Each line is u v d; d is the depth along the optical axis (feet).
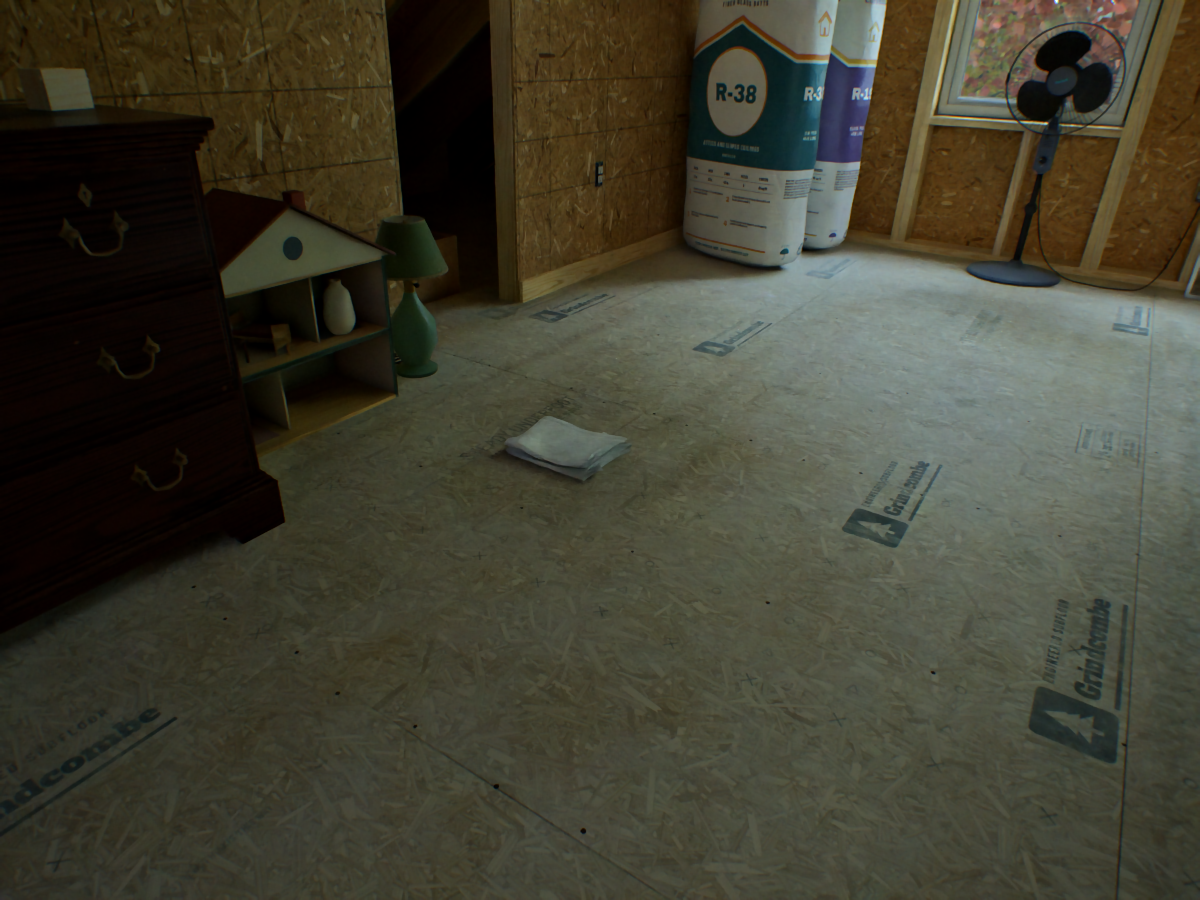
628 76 10.928
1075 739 3.903
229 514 5.083
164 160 4.162
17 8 4.995
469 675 4.209
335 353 7.759
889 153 13.545
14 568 4.070
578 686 4.155
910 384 8.047
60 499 4.168
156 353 4.386
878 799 3.567
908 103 13.088
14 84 5.094
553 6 9.232
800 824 3.443
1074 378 8.303
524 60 9.074
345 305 6.790
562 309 10.052
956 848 3.355
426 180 17.392
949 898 3.155
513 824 3.412
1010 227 12.923
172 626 4.502
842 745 3.841
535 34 9.107
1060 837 3.412
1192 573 5.193
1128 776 3.710
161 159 4.148
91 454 4.239
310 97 6.911
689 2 11.724
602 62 10.336
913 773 3.700
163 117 4.176
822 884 3.197
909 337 9.376
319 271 6.329
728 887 3.177
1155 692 4.208
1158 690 4.221
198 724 3.866
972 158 12.860
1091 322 10.077
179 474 4.661
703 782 3.629
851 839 3.383
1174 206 11.603
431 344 7.805
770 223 11.490
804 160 11.154
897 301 10.722
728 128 11.465
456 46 11.666
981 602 4.869
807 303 10.539
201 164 6.268
